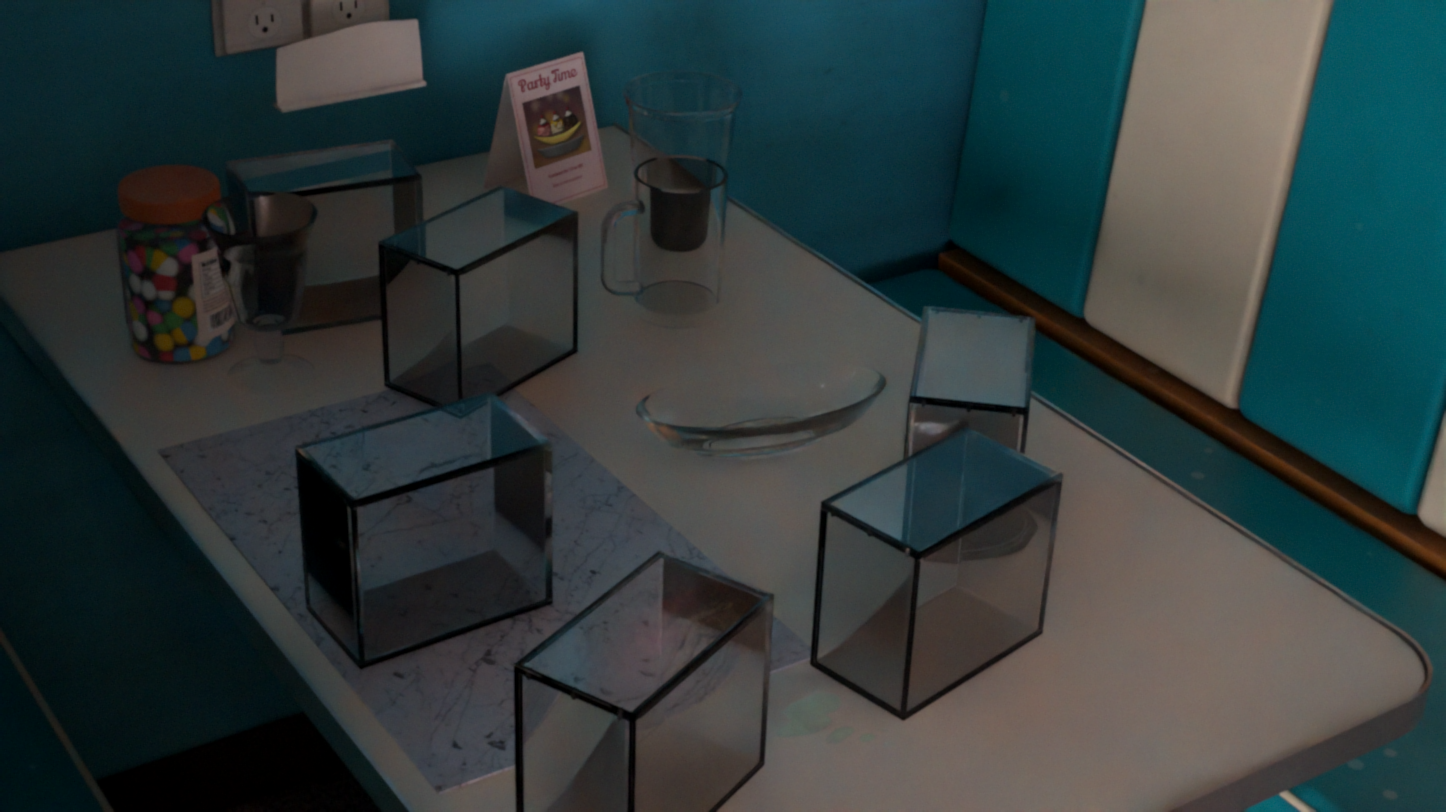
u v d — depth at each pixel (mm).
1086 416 2385
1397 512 2223
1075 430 1831
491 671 1500
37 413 2163
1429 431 2154
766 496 1720
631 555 1633
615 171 2275
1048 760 1441
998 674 1524
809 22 2494
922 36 2598
